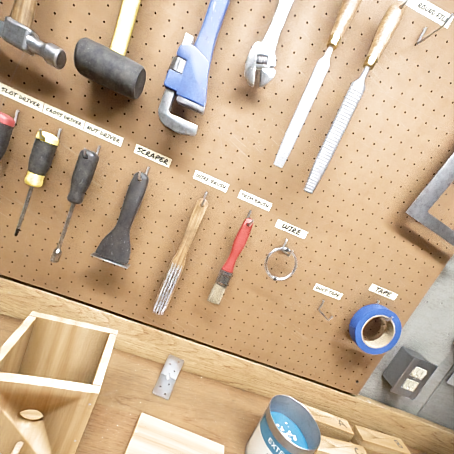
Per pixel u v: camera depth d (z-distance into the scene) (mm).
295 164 563
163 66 502
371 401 760
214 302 587
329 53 471
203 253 605
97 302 625
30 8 430
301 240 609
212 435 568
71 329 459
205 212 581
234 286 631
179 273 550
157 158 546
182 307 639
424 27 508
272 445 502
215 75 511
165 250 599
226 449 554
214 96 520
